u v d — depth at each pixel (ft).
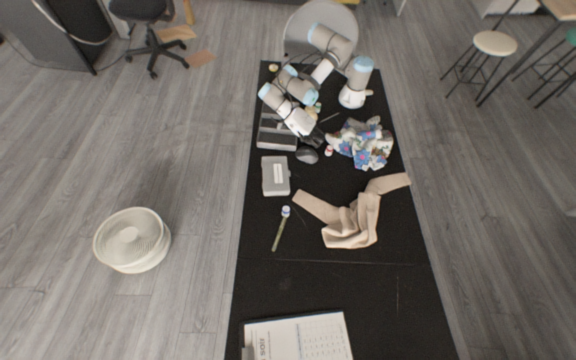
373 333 2.609
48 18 6.781
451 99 8.387
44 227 5.389
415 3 11.464
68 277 4.943
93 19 7.875
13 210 5.533
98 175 6.074
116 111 7.117
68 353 4.386
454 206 6.327
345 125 4.040
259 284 2.765
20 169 6.019
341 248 3.034
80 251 5.188
